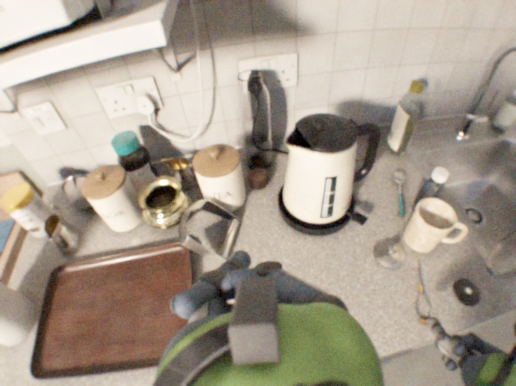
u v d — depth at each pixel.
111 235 0.637
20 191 0.586
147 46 0.220
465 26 0.609
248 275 0.158
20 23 0.176
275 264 0.165
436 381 1.063
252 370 0.075
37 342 0.457
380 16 0.576
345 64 0.661
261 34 0.577
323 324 0.096
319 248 0.570
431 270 0.511
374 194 0.653
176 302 0.141
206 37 0.563
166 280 0.544
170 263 0.570
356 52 0.639
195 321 0.112
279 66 0.633
